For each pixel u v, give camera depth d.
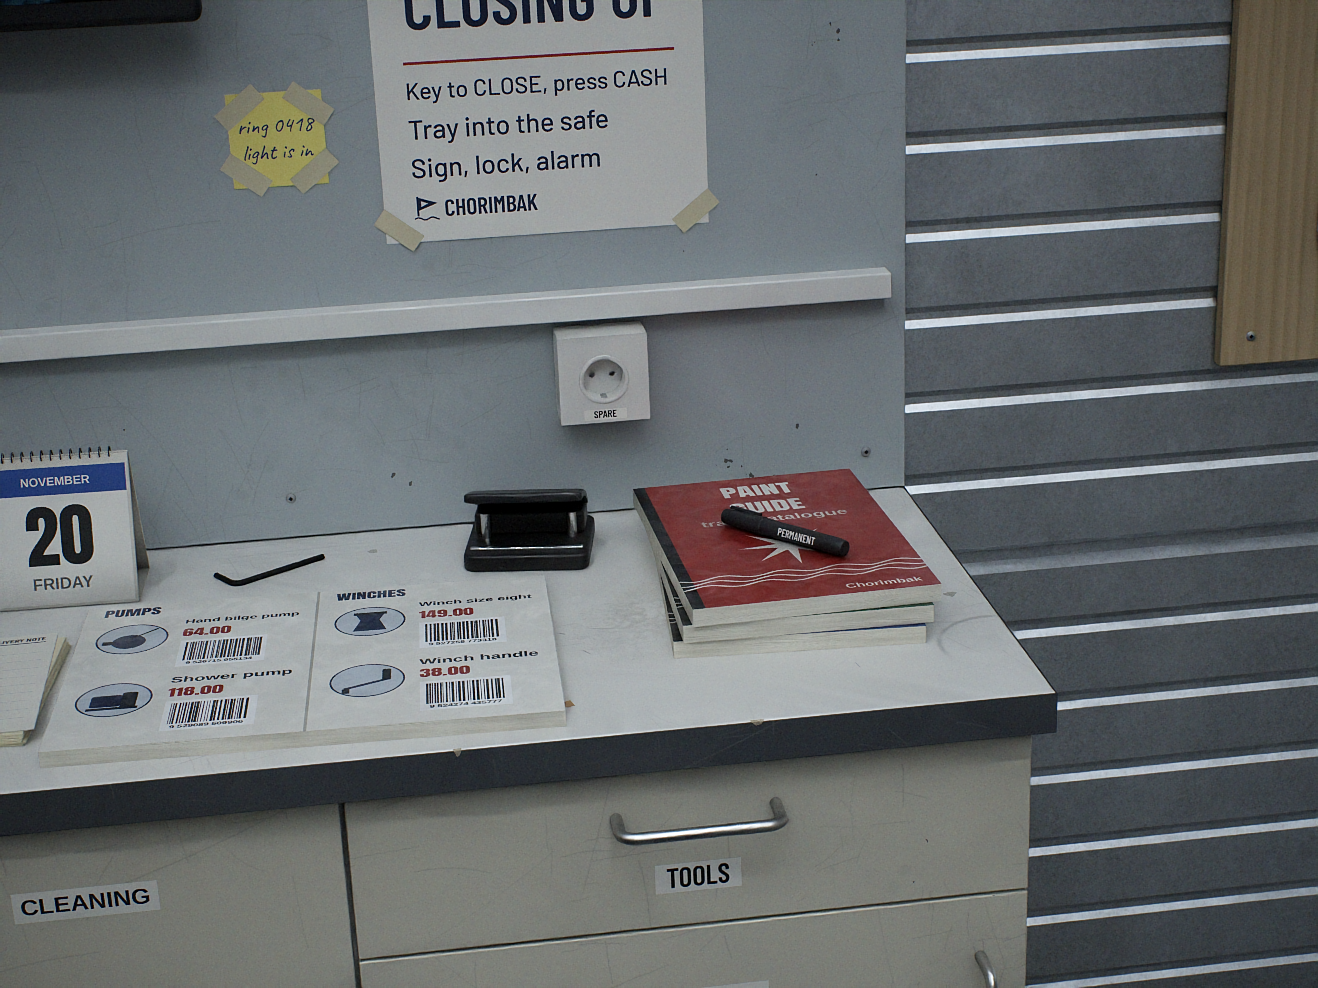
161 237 1.967
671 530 1.934
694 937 1.759
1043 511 2.205
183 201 1.958
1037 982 2.403
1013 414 2.164
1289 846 2.384
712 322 2.067
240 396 2.027
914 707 1.692
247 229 1.975
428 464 2.075
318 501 2.072
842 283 2.046
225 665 1.777
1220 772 2.339
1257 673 2.305
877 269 2.064
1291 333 2.156
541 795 1.696
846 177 2.038
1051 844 2.345
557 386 2.042
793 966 1.782
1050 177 2.086
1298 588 2.276
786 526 1.891
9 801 1.611
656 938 1.754
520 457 2.086
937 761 1.736
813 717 1.682
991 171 2.076
